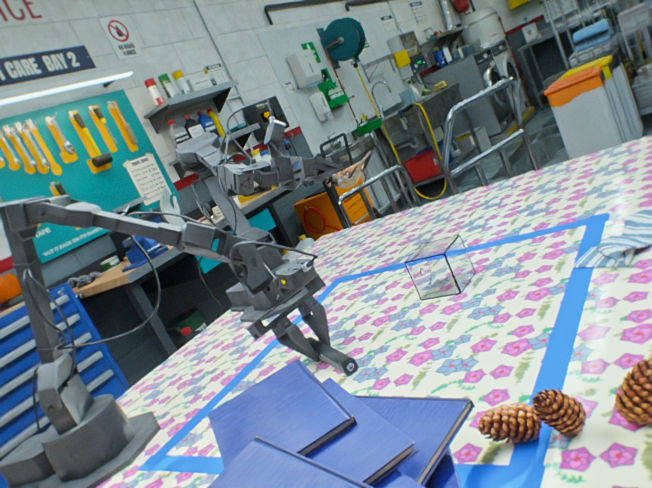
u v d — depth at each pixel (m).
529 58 7.892
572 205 1.046
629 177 1.051
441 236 1.237
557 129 5.815
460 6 7.859
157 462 0.801
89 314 2.827
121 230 0.836
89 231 2.894
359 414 0.532
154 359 3.056
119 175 3.105
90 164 2.982
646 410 0.449
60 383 0.848
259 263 0.862
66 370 0.878
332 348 0.848
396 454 0.453
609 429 0.474
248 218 3.178
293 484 0.451
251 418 0.599
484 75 6.340
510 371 0.621
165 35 3.636
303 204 4.043
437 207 1.513
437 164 5.332
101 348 2.364
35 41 2.925
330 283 1.278
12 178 2.650
